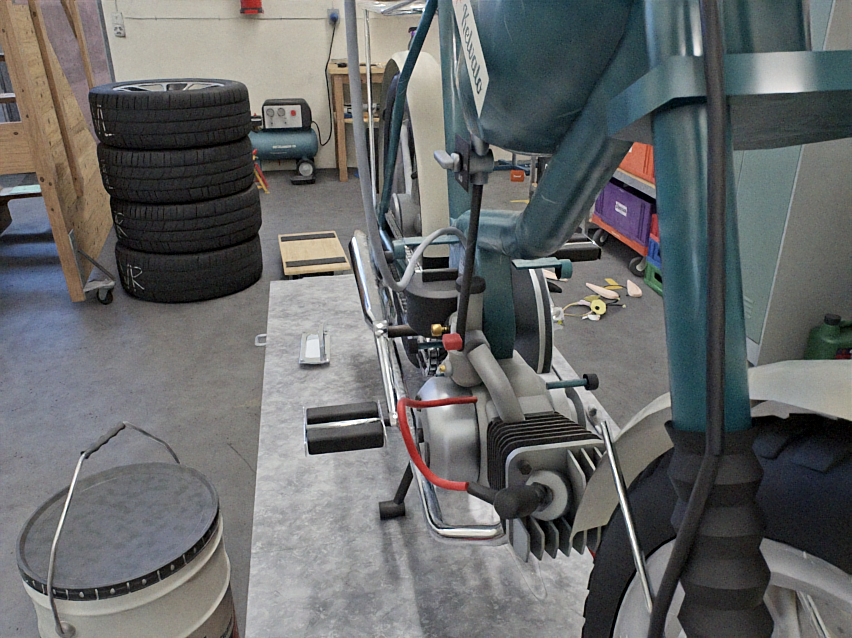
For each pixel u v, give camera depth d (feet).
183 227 9.738
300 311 5.422
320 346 4.588
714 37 0.704
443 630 2.639
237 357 8.627
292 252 11.080
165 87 10.354
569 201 1.635
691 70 0.737
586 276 11.179
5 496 6.180
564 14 1.218
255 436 7.032
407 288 2.409
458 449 2.234
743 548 0.777
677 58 0.736
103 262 11.882
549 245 1.845
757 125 0.898
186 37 16.932
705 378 0.779
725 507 0.780
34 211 14.899
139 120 9.060
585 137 1.439
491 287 2.441
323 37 17.495
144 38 16.775
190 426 7.205
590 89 1.353
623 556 1.346
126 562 3.657
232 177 9.926
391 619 2.687
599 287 10.571
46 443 6.932
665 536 1.195
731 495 0.773
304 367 4.576
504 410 2.137
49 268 11.616
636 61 1.217
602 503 1.583
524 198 15.762
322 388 4.322
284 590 2.823
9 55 8.480
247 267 10.589
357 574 2.901
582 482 1.818
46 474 6.470
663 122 0.794
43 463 6.627
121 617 3.583
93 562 3.658
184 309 10.011
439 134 3.276
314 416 2.532
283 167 18.619
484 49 1.465
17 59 8.519
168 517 3.979
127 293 10.582
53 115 10.077
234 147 9.876
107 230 12.782
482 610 2.726
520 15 1.291
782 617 0.998
